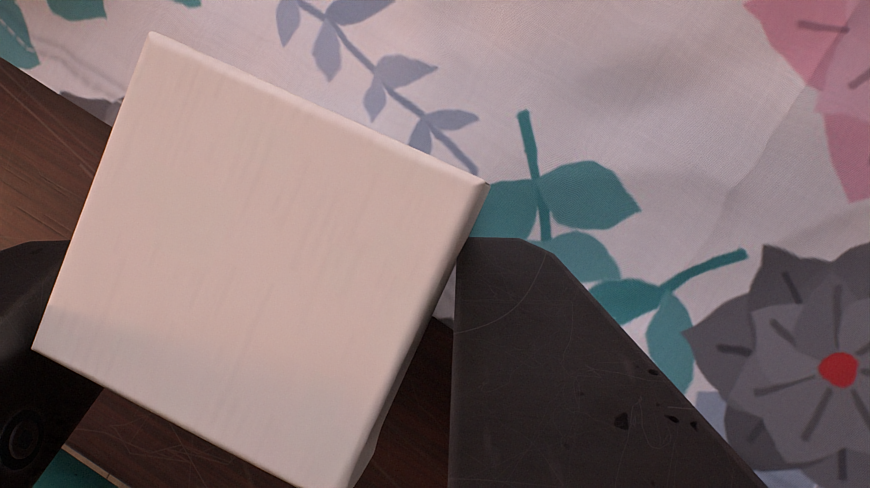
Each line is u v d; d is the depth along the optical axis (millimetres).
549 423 63
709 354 110
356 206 79
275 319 82
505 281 85
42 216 128
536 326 77
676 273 110
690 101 108
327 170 79
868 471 108
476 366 70
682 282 110
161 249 83
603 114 110
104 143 125
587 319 78
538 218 113
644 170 110
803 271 107
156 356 84
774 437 110
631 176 110
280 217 80
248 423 83
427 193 77
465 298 82
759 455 110
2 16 125
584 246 112
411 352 89
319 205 80
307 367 81
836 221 106
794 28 104
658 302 111
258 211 81
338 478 82
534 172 112
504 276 86
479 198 81
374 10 114
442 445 119
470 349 73
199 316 83
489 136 113
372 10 114
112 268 84
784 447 110
